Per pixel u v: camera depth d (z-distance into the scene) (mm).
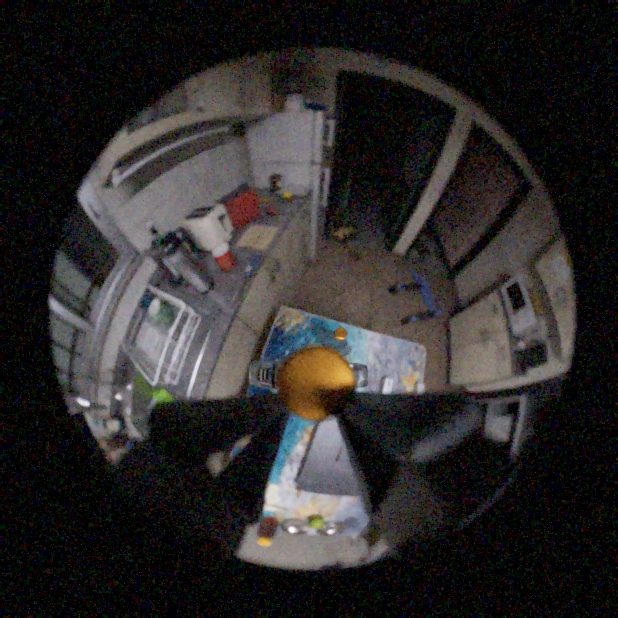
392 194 1797
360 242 1948
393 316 1494
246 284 535
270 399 56
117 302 287
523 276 460
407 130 1027
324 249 1846
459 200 1397
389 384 411
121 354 315
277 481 283
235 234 651
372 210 2417
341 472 284
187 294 507
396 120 1395
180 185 418
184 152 298
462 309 1486
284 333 502
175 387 359
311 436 366
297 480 290
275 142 592
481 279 1146
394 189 1704
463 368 960
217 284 533
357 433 51
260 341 865
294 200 818
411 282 1705
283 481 285
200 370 396
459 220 1514
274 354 471
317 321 524
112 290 263
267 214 739
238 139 544
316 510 221
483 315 848
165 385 349
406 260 1871
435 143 499
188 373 383
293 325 515
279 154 681
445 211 1884
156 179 264
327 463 300
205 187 586
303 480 269
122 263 302
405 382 438
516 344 442
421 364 464
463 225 1433
